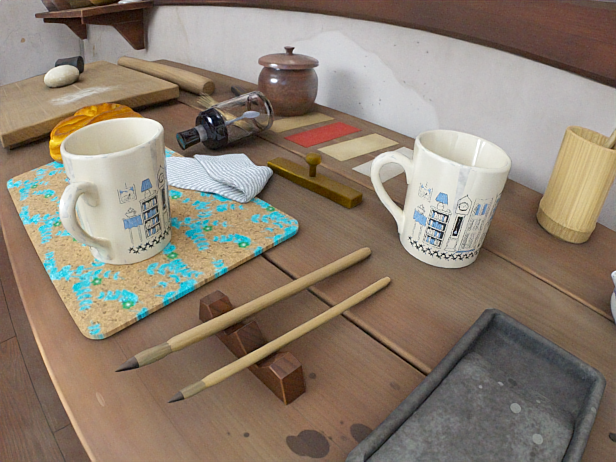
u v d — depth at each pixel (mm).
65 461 776
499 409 193
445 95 565
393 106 643
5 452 761
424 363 243
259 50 830
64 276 280
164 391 215
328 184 413
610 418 198
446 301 292
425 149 292
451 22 493
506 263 335
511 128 506
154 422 197
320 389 225
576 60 388
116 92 617
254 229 349
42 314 252
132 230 283
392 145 550
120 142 314
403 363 243
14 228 338
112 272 290
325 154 507
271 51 804
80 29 1616
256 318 270
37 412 872
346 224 374
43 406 892
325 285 302
